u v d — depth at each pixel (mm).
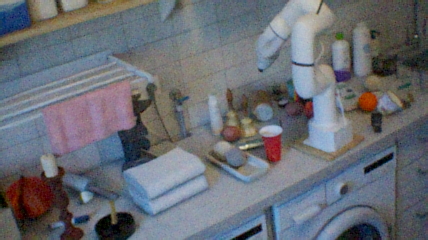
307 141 1988
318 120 1923
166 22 2074
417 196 2283
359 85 2429
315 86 1789
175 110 2204
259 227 1785
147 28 2039
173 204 1757
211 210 1711
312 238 1956
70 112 1588
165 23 2073
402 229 2290
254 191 1773
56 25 1608
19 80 1821
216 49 2229
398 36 2812
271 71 2414
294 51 1753
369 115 2143
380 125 1984
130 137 1912
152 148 2168
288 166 1884
